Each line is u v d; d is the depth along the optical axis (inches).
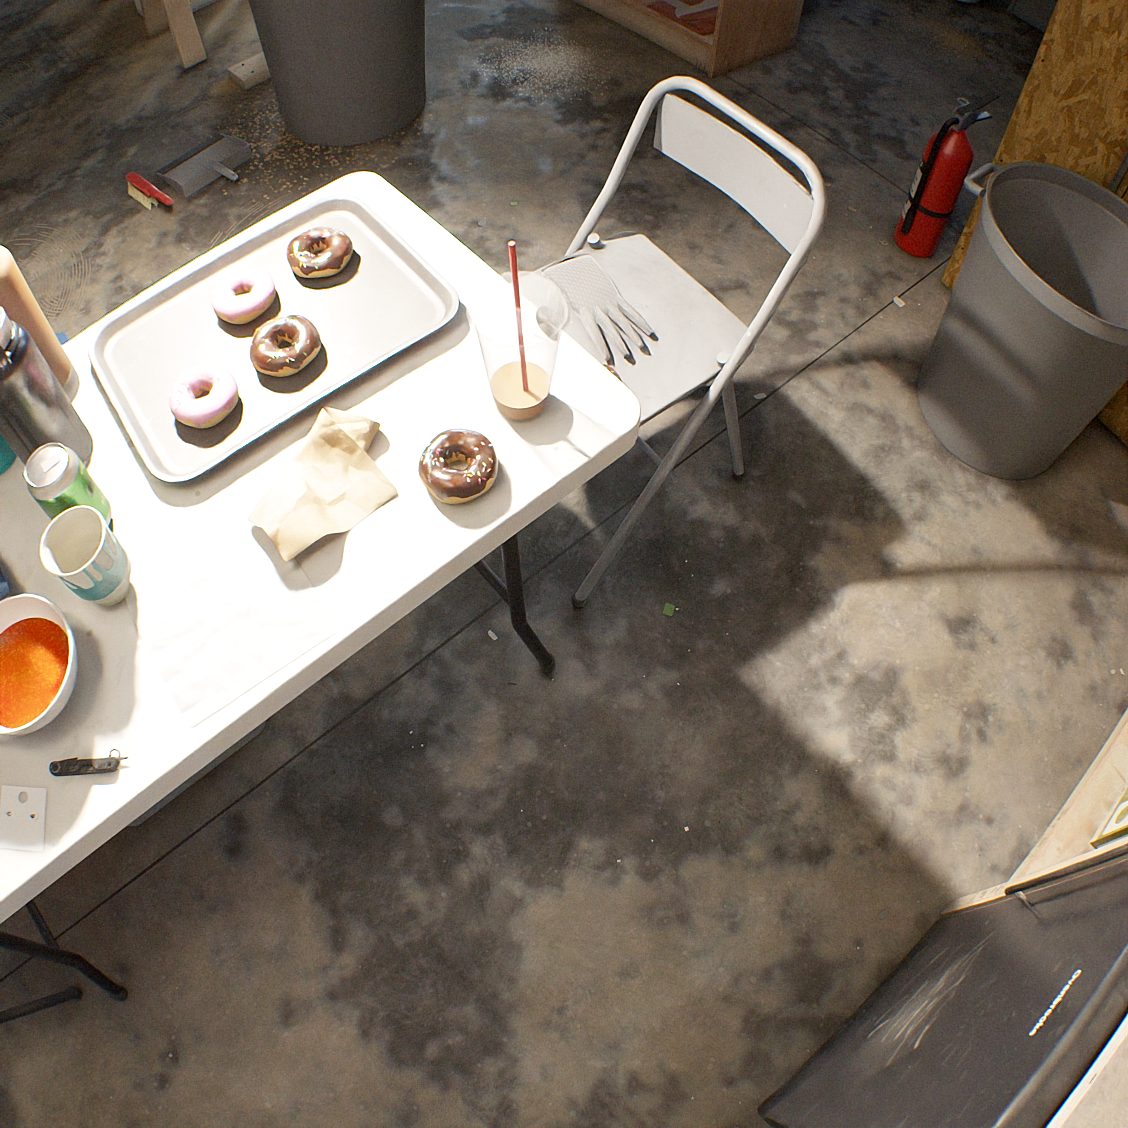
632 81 100.35
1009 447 68.79
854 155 94.84
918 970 47.55
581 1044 51.92
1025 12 119.85
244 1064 50.15
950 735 62.14
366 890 56.46
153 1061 49.57
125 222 87.73
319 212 44.88
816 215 46.47
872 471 73.15
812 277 84.09
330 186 46.52
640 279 58.49
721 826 59.05
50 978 51.59
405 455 37.85
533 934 55.42
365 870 57.11
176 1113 47.91
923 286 84.41
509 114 96.12
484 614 66.28
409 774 60.41
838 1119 36.07
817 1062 47.30
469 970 54.15
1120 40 51.42
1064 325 55.13
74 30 113.78
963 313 64.83
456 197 88.49
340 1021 52.10
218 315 40.70
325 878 56.72
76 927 53.65
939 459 74.01
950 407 71.04
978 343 63.85
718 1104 49.87
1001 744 61.74
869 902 56.36
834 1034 49.88
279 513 34.59
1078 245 65.81
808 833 58.78
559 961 54.58
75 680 30.95
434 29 106.66
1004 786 60.15
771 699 63.48
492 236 85.56
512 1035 52.14
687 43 101.10
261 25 79.34
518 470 37.58
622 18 106.63
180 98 99.99
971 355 65.36
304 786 59.72
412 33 84.50
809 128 97.02
